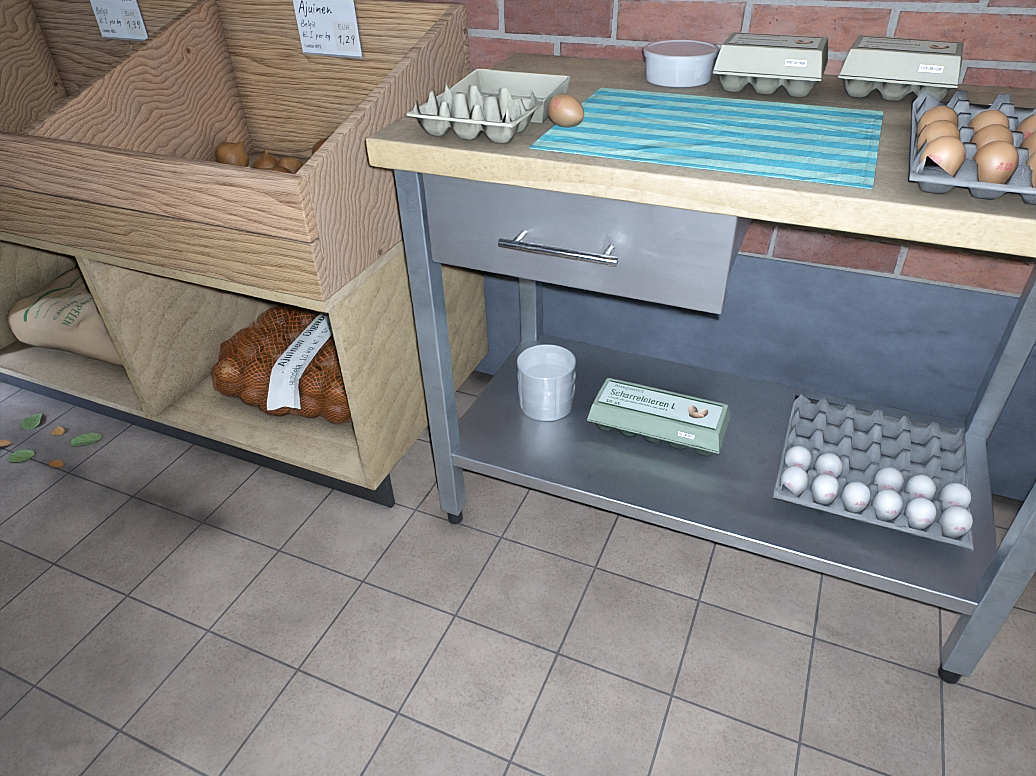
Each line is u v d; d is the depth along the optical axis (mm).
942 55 985
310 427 1587
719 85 1149
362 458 1404
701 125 991
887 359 1435
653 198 877
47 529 1516
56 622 1331
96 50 1768
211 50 1567
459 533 1472
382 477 1468
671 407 1347
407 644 1272
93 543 1481
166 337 1613
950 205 762
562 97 974
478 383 1876
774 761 1093
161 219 1205
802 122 987
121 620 1330
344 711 1177
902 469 1234
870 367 1459
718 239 900
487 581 1374
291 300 1189
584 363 1589
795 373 1536
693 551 1416
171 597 1368
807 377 1530
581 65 1277
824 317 1439
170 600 1362
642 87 1154
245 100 1670
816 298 1423
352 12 1433
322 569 1410
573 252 948
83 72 1827
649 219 923
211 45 1564
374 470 1431
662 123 1003
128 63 1397
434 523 1496
